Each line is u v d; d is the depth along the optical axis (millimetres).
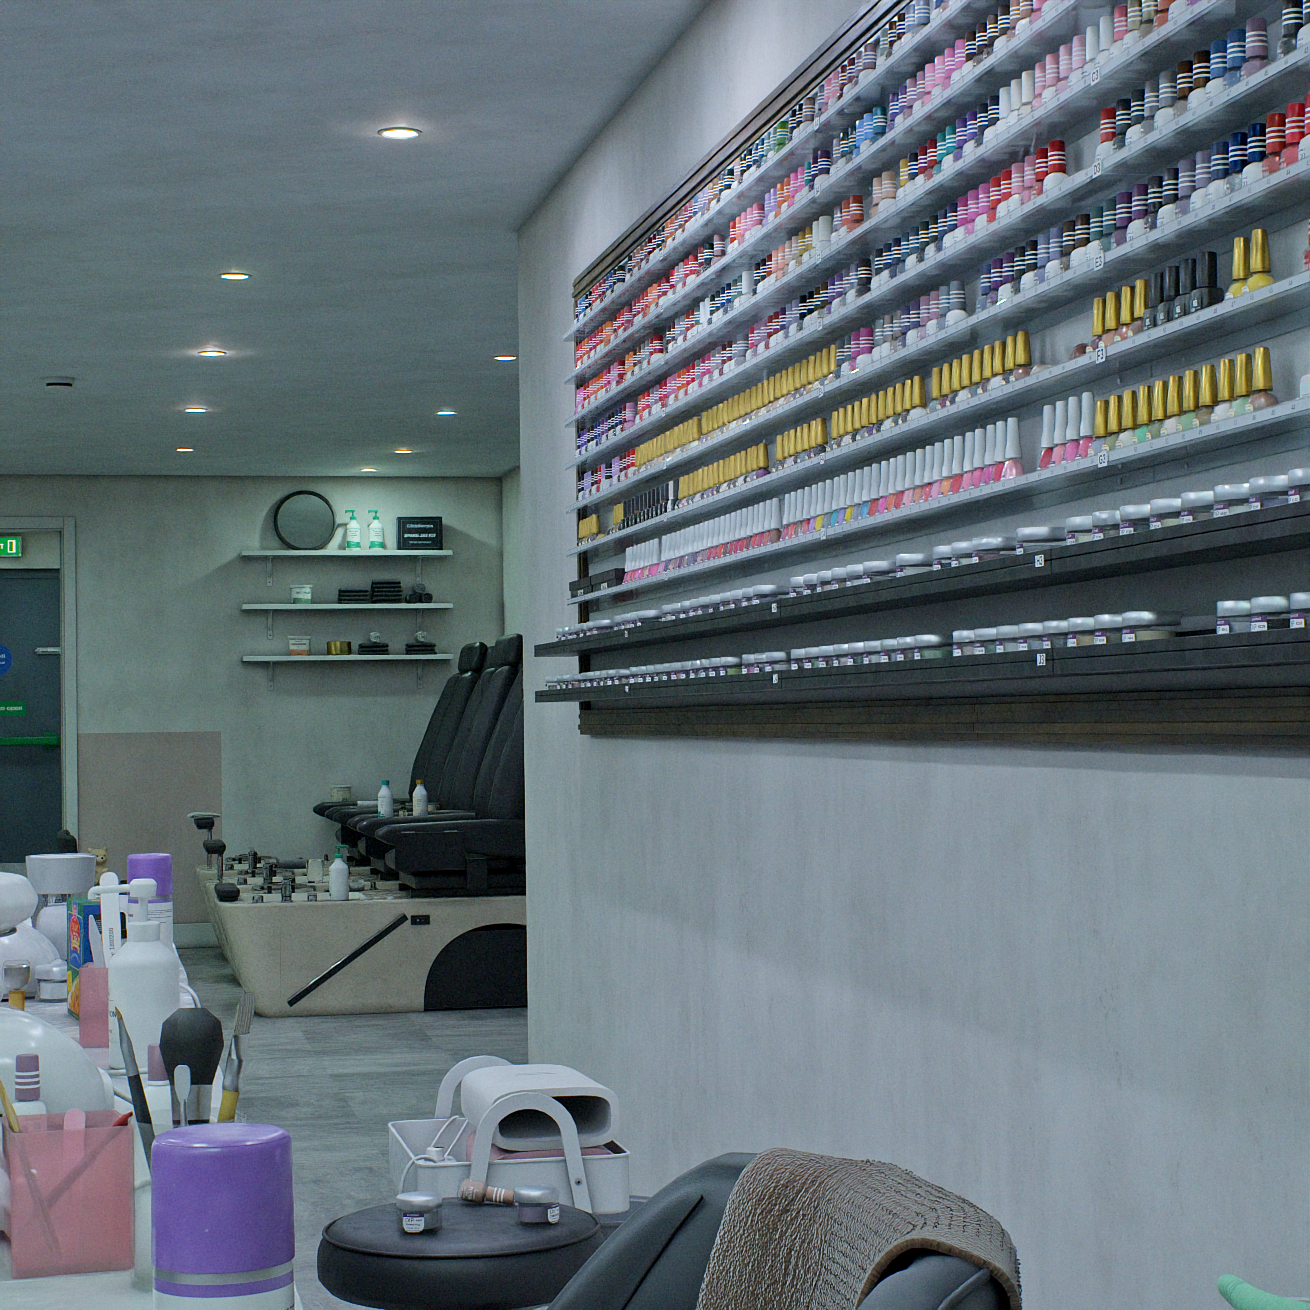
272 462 11909
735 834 4229
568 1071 3847
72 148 5384
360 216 6152
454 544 12739
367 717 12625
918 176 3122
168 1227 901
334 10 4370
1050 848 2821
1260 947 2311
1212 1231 2417
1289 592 2230
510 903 9624
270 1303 904
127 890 2422
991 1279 1197
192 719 12446
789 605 3467
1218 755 2394
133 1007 2390
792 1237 1405
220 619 12487
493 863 9680
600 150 5310
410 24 4465
